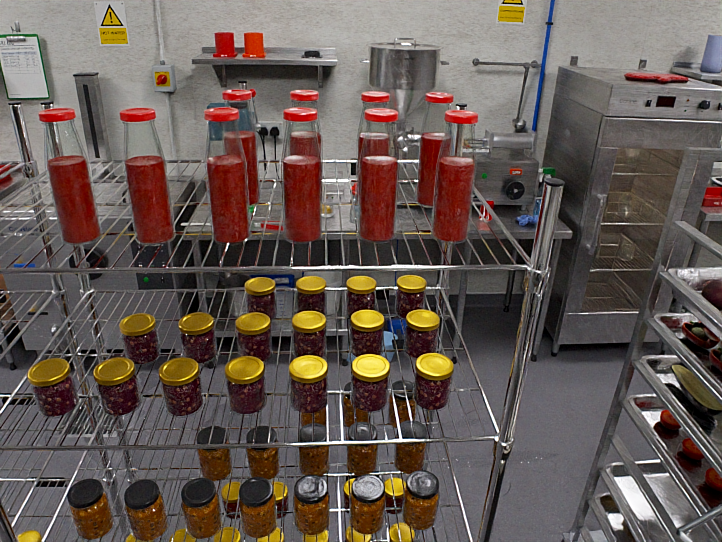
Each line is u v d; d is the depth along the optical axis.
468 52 2.872
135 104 2.870
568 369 3.008
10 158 2.944
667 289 2.855
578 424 2.619
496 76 2.938
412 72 2.488
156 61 2.780
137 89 2.836
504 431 0.894
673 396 1.383
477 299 3.571
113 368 0.919
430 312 1.109
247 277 2.983
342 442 0.898
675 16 2.849
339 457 2.401
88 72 2.744
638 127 2.440
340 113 2.972
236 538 1.352
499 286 3.543
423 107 2.988
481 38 2.843
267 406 2.681
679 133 2.466
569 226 2.800
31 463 2.294
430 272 3.460
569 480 2.309
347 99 2.941
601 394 2.822
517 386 0.849
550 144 3.020
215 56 2.606
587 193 2.604
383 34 2.802
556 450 2.465
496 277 3.511
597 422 2.633
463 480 2.302
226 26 2.730
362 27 2.780
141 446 0.873
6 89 2.747
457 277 3.490
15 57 2.681
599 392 2.836
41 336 2.718
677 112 2.422
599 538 1.895
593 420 2.645
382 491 1.072
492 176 2.787
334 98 2.933
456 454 2.434
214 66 2.623
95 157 2.882
